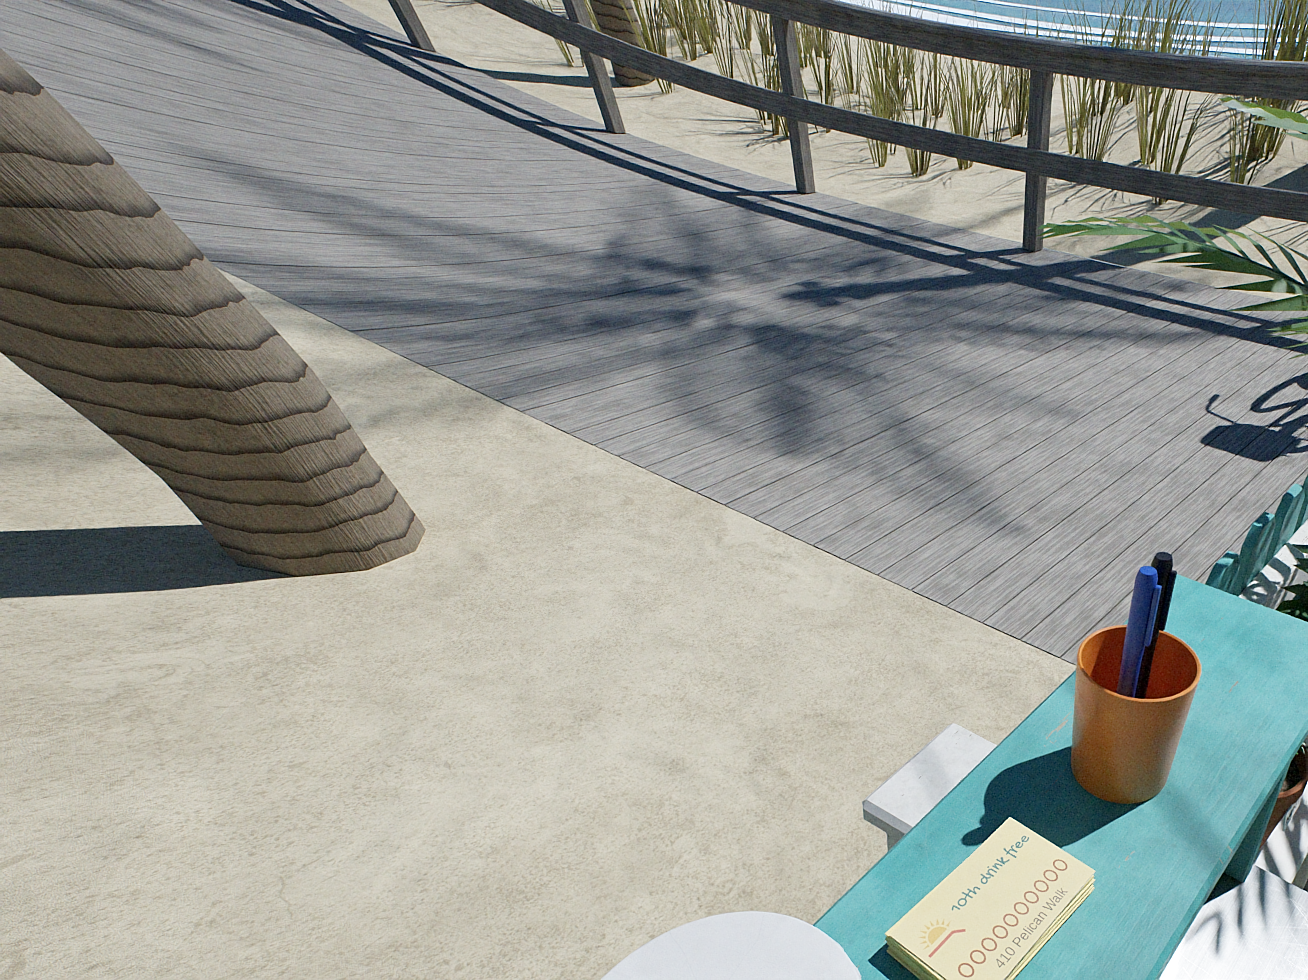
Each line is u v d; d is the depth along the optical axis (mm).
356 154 5971
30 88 2184
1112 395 4103
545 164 6695
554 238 5400
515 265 4943
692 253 5466
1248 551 1156
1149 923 402
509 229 5408
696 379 3954
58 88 5479
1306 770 887
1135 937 396
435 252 4911
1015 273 5612
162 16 7098
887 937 376
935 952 368
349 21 8728
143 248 2237
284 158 5583
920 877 415
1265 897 743
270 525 2517
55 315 2226
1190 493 3360
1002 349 4515
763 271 5303
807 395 3901
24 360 2304
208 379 2317
